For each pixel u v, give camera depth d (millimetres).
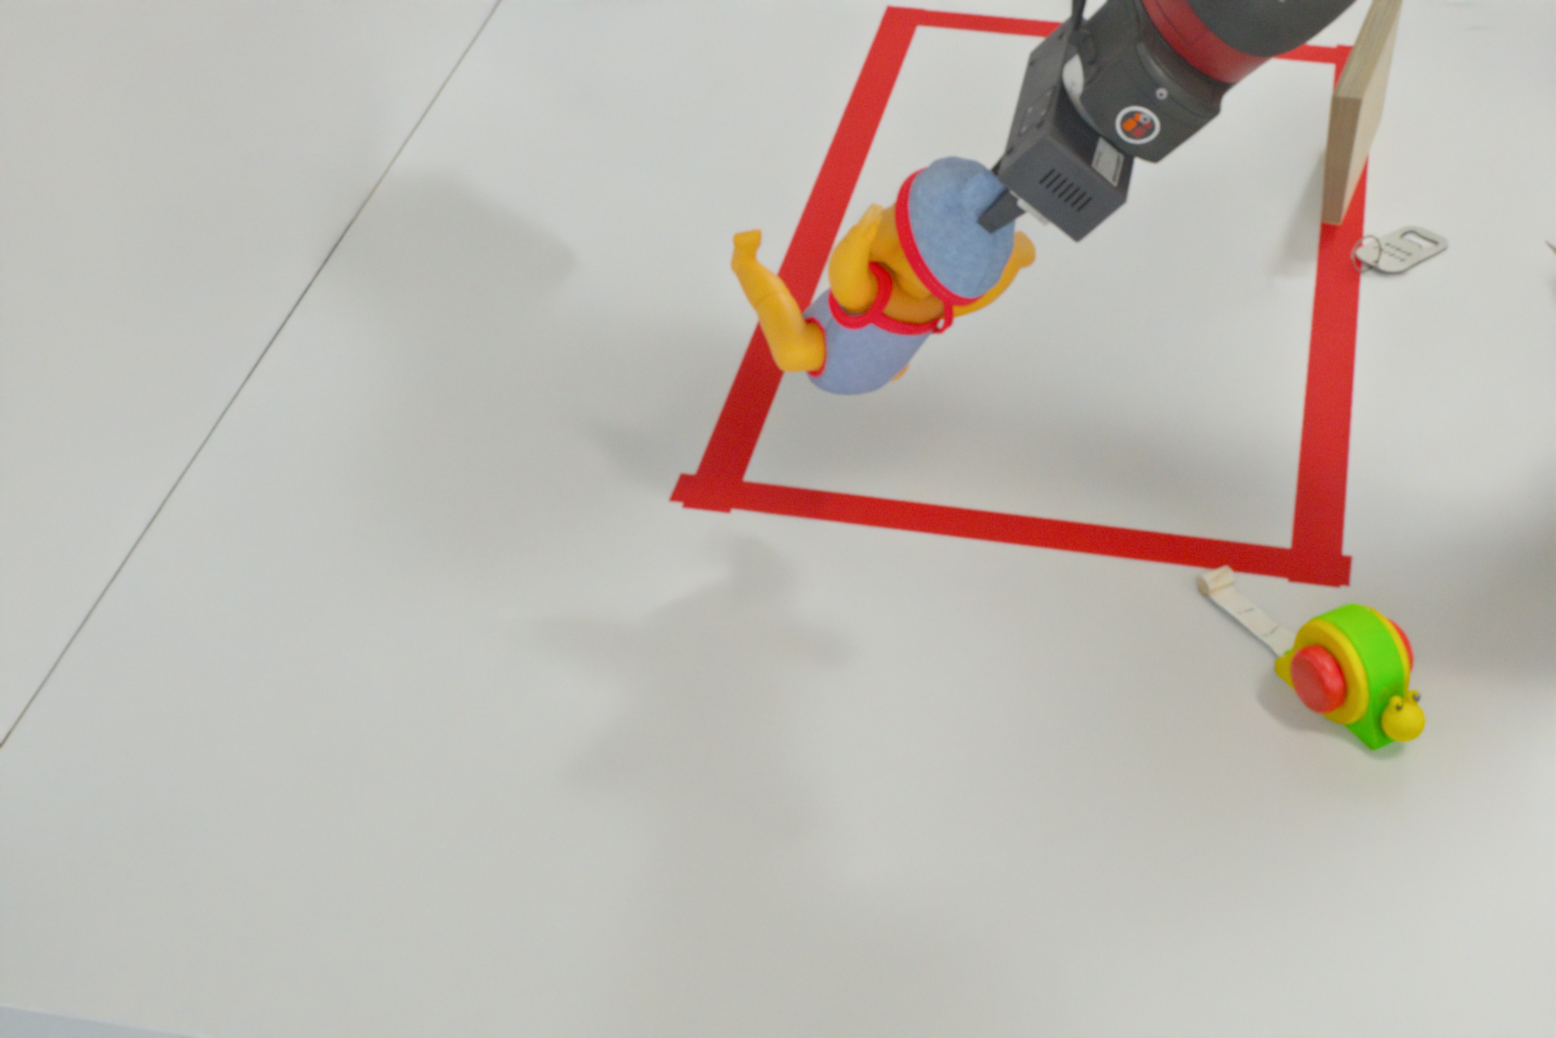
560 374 1900
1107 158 1509
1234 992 1424
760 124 2189
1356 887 1486
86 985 1435
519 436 1839
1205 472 1799
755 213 2076
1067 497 1778
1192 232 2048
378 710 1612
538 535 1750
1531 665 1637
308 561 1730
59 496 1628
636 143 2166
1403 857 1505
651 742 1587
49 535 1621
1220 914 1470
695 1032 1405
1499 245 2029
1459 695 1615
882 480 1795
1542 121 2182
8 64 1499
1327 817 1531
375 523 1761
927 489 1786
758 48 2297
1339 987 1427
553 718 1605
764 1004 1420
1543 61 2266
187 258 1773
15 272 1537
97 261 1640
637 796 1550
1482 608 1681
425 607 1691
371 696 1623
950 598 1694
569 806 1544
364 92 2064
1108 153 1512
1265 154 2143
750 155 2149
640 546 1739
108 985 1435
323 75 1975
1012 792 1550
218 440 1839
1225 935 1458
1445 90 2226
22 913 1479
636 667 1642
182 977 1440
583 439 1836
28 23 1517
